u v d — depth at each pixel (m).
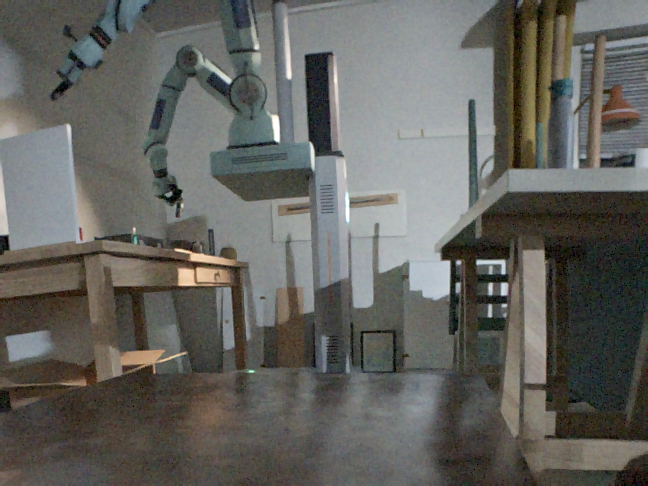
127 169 2.974
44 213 1.501
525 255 0.942
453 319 2.132
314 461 0.386
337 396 0.616
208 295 3.678
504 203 0.833
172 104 1.745
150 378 0.839
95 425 0.537
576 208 0.857
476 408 0.526
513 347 1.107
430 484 0.329
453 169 3.074
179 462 0.400
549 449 0.964
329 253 1.645
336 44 2.987
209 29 3.114
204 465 0.390
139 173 3.127
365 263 3.379
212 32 3.117
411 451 0.397
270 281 3.554
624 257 1.456
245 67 1.366
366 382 0.700
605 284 1.611
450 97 2.943
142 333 3.066
